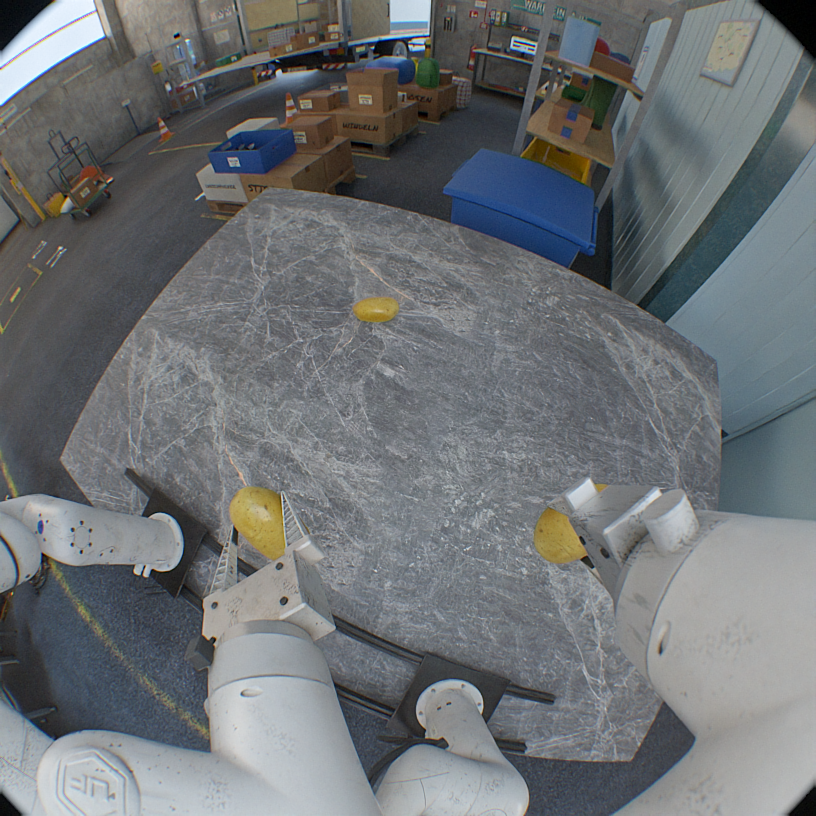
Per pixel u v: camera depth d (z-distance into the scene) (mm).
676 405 699
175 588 508
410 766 209
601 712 441
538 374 716
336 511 605
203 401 681
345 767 87
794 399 919
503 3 2194
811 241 396
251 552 570
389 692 482
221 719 93
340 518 601
